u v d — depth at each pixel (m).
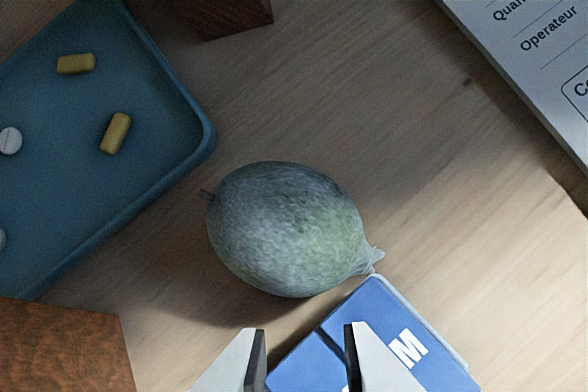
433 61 0.311
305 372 0.269
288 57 0.329
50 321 0.265
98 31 0.355
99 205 0.333
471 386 0.253
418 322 0.264
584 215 0.282
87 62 0.344
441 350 0.258
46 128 0.350
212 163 0.327
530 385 0.273
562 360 0.272
